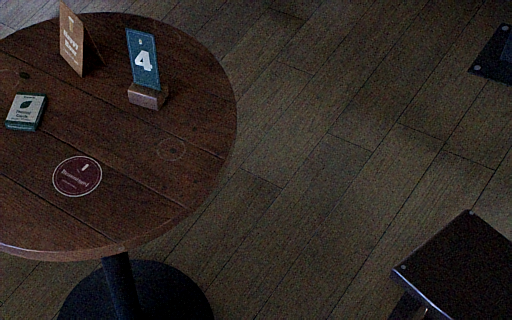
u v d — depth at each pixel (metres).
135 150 1.463
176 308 2.368
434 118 2.690
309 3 3.149
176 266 2.486
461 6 2.999
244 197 2.611
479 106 2.691
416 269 1.538
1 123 1.564
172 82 1.559
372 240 2.434
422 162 2.585
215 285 2.421
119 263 1.960
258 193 2.612
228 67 3.001
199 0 3.270
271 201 2.583
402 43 2.930
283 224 2.520
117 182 1.422
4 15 3.416
